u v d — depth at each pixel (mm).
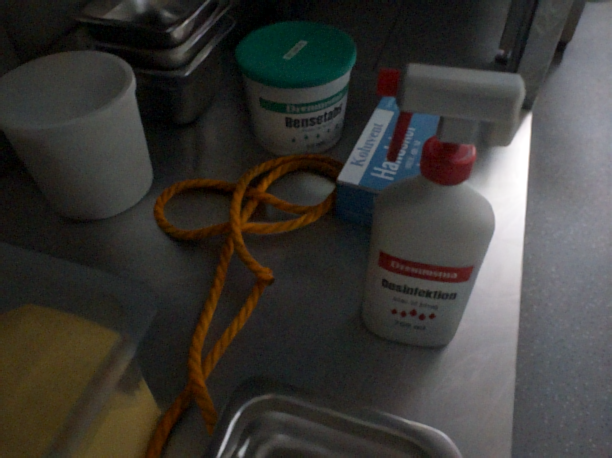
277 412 410
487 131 325
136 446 400
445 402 450
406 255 397
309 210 599
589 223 884
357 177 561
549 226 881
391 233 388
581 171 975
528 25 677
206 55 679
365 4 1489
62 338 388
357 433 391
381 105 653
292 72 598
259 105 634
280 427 419
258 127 670
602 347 723
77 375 367
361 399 454
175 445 431
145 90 694
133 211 622
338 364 477
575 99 1136
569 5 630
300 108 615
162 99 696
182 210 621
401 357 481
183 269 559
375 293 450
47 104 531
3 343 387
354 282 541
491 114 311
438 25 1389
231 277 550
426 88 310
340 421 385
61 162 540
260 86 605
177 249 579
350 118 740
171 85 670
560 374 697
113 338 392
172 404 447
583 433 643
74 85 555
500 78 306
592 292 786
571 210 906
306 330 503
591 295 783
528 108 741
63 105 529
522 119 728
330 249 573
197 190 645
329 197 597
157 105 709
